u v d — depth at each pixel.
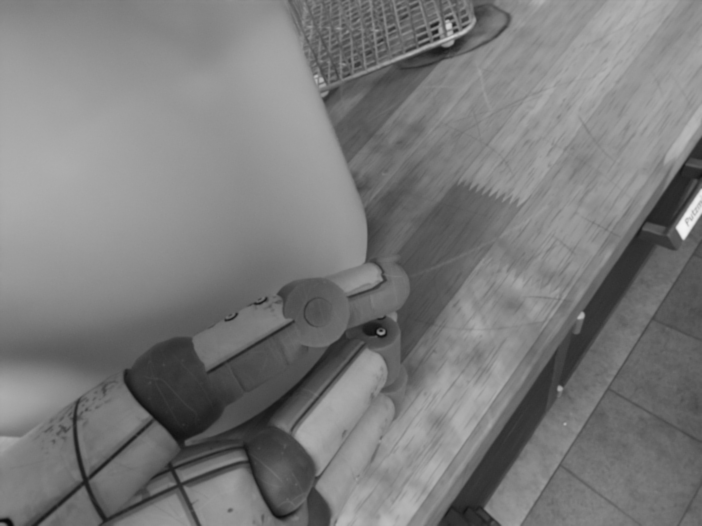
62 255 0.081
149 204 0.089
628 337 0.856
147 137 0.083
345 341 0.104
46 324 0.088
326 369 0.095
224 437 0.197
